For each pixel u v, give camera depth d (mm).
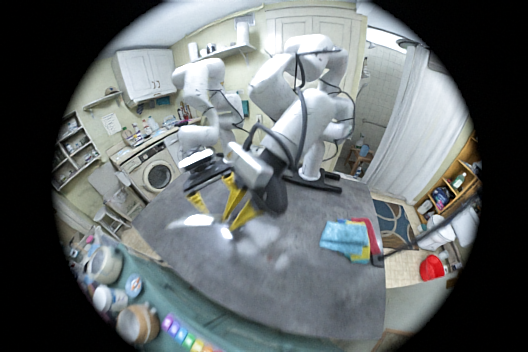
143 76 772
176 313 181
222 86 456
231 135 657
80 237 503
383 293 229
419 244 807
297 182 648
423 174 966
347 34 473
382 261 306
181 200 580
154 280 294
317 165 568
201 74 286
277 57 150
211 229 463
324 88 350
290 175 713
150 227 444
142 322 106
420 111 625
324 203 551
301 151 162
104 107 625
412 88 514
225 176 330
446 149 600
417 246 809
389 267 764
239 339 196
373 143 1748
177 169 1520
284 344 187
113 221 1007
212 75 375
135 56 544
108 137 806
